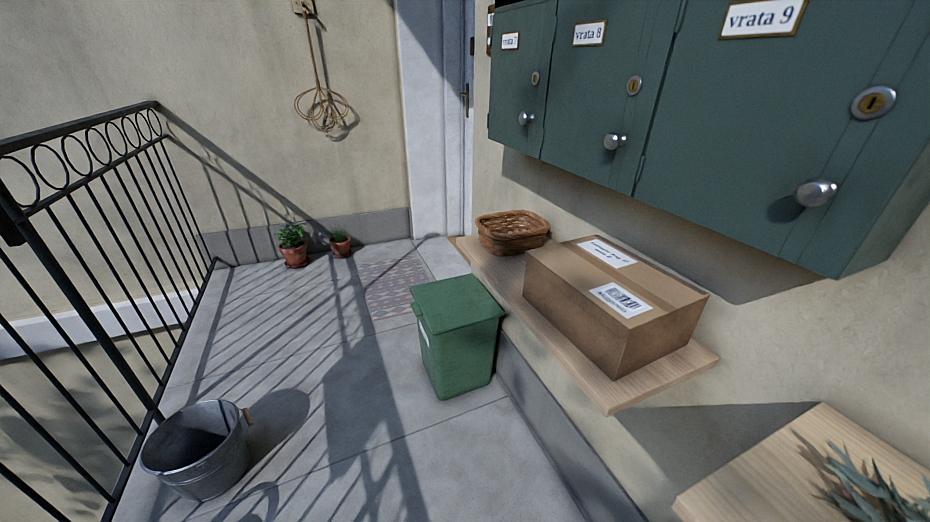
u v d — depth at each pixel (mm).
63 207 1828
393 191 2546
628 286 580
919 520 303
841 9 309
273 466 1184
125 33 1634
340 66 2051
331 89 2086
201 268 2245
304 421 1335
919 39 274
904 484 379
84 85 1656
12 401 768
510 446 1269
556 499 1117
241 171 2088
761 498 363
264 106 1987
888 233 349
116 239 1255
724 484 374
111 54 1646
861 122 311
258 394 1437
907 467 396
